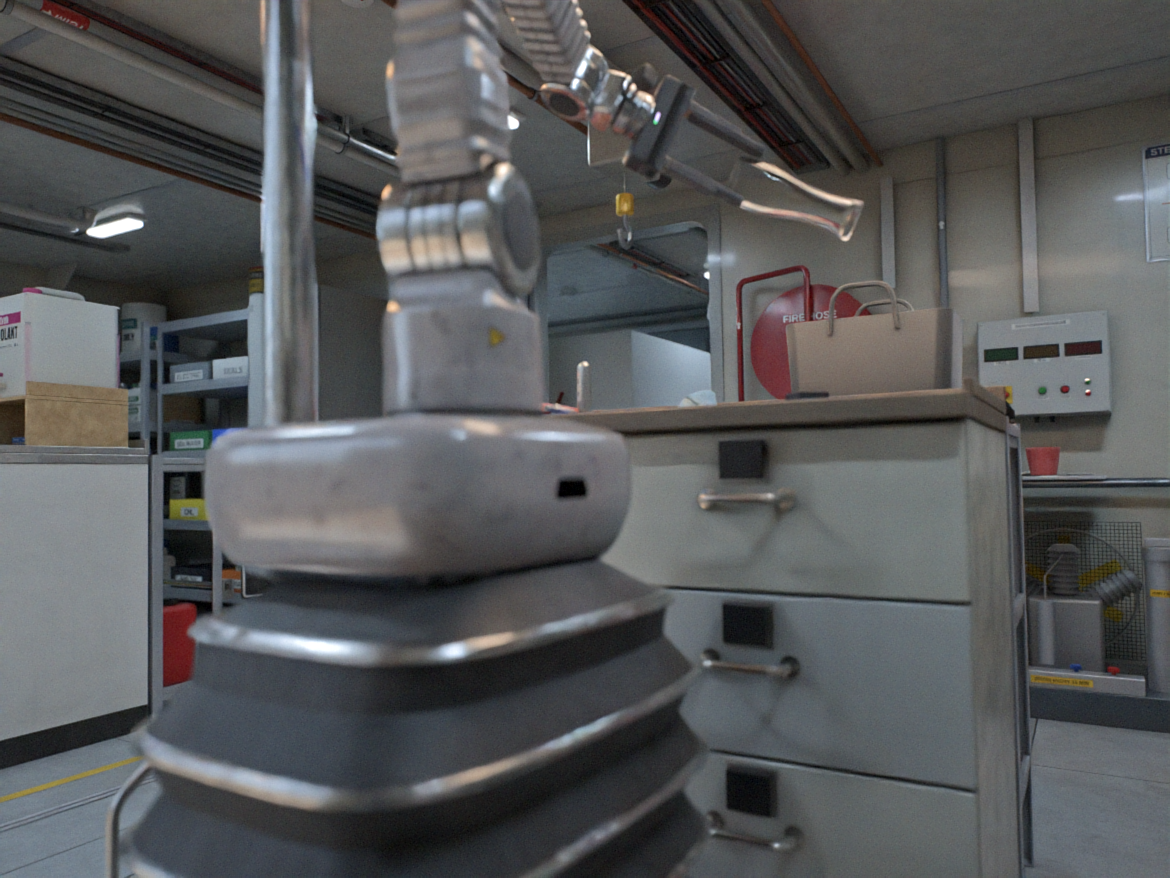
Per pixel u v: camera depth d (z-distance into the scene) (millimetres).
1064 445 3199
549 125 3253
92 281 5536
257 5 2402
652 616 825
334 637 639
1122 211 3122
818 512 1119
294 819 575
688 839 842
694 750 867
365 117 3155
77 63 2717
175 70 2595
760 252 3808
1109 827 1908
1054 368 3106
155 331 5342
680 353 5561
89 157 3499
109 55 2441
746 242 3842
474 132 789
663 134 1202
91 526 2655
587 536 792
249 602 750
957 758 1029
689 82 2915
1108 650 3018
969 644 1026
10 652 2446
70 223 4053
